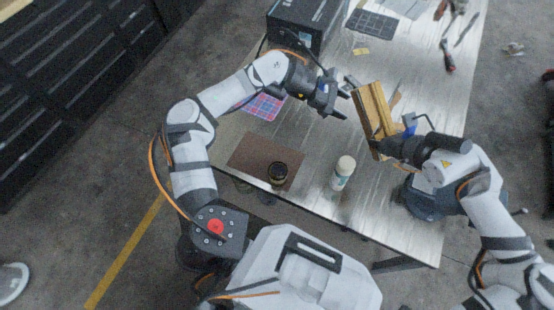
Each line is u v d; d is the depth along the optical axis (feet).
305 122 4.137
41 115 6.169
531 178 6.783
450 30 5.162
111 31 7.010
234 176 3.737
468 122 7.569
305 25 4.380
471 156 1.840
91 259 5.811
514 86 8.198
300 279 1.194
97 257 5.831
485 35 9.266
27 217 6.229
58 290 5.537
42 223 6.166
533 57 8.773
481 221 1.773
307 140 3.988
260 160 3.817
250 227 6.159
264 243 1.592
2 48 5.147
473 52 4.884
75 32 6.267
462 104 4.327
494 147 7.195
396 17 5.334
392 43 4.982
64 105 6.562
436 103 4.333
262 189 3.659
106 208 6.336
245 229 1.674
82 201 6.412
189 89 8.050
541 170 6.889
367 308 1.436
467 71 4.665
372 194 3.604
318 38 4.481
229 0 10.089
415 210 3.449
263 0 10.104
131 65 7.974
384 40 5.019
